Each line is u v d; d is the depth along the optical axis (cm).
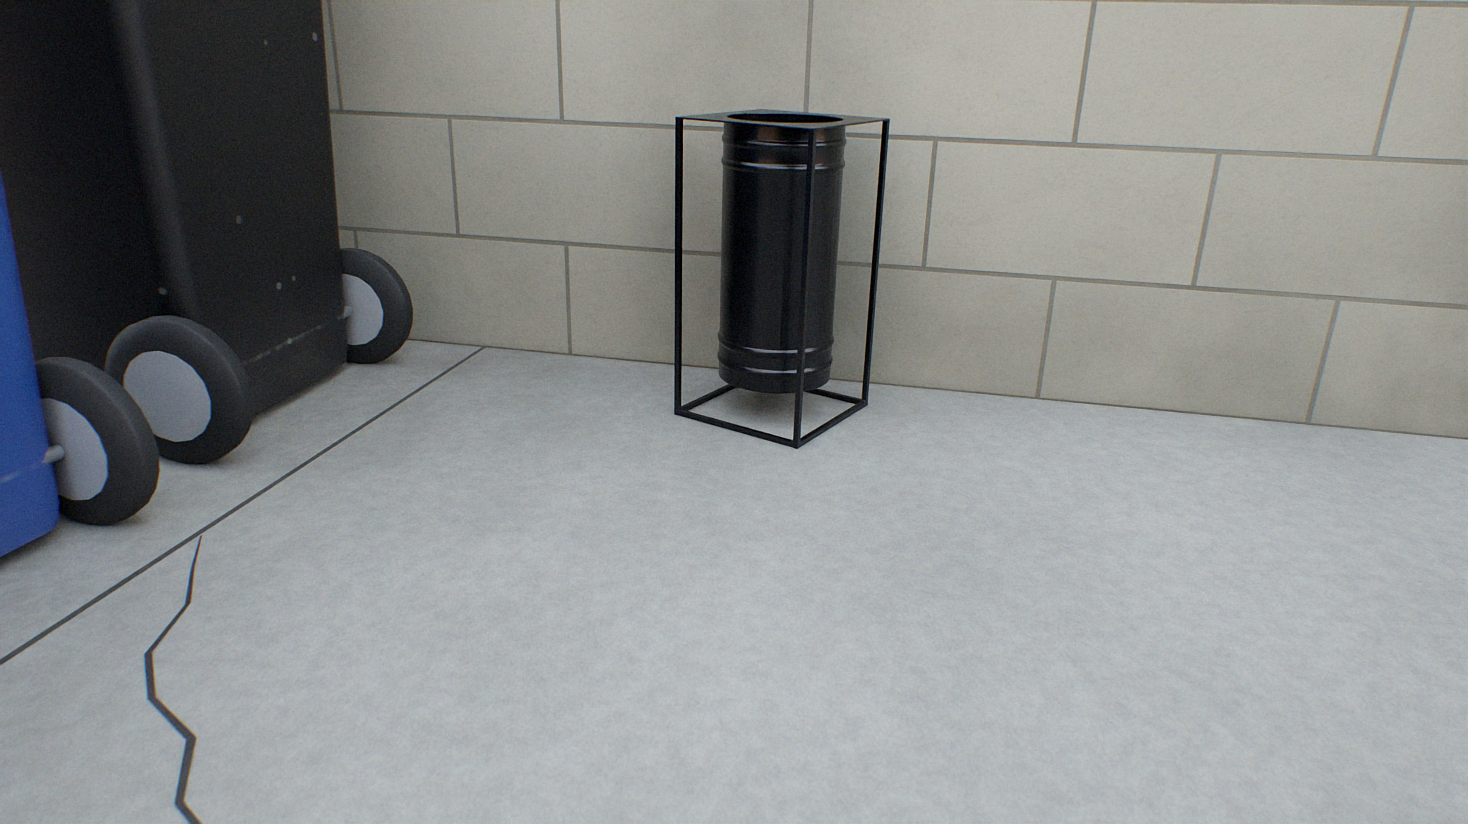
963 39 145.3
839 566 109.4
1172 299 151.4
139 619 96.7
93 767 77.5
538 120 163.6
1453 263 141.3
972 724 84.8
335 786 76.2
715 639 95.8
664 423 147.8
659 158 161.4
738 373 145.0
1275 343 150.3
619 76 158.2
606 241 168.3
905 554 112.2
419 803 74.8
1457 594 106.8
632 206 165.2
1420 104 135.5
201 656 91.3
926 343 162.2
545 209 168.7
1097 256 151.6
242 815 73.2
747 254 138.1
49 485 108.0
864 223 157.7
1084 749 82.2
